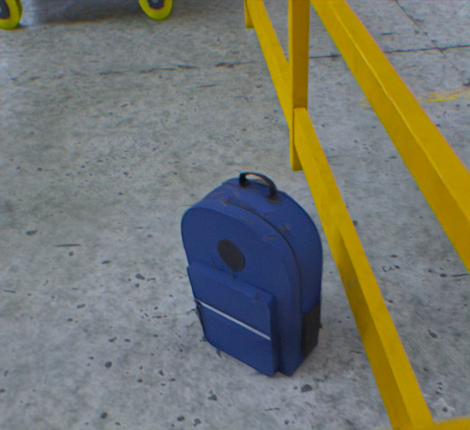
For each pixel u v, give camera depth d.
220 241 0.896
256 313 0.953
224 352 1.187
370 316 0.987
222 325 1.078
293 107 1.514
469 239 0.531
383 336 0.942
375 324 0.963
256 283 0.932
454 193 0.555
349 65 0.872
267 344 1.027
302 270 0.898
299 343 1.079
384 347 0.926
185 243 0.986
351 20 0.888
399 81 0.732
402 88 0.718
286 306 0.938
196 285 1.014
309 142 1.388
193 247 0.972
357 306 1.084
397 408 0.896
